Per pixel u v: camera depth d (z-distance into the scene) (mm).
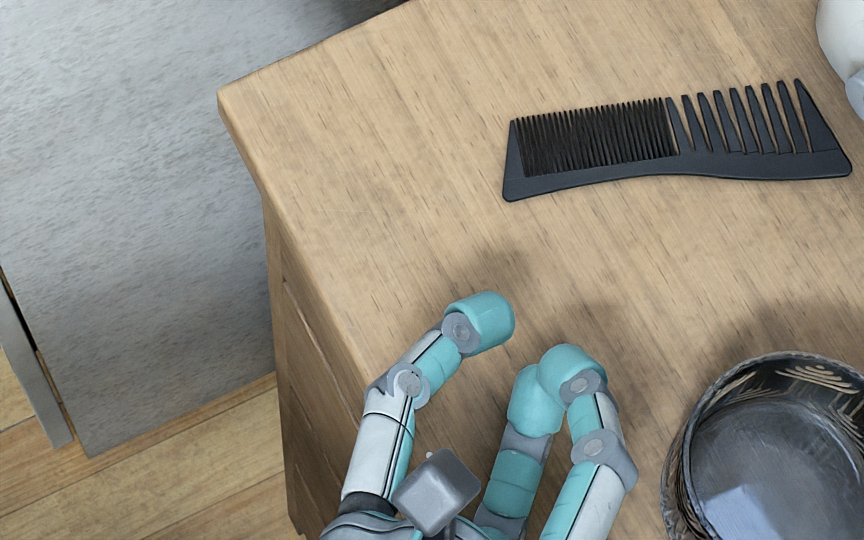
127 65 1071
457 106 867
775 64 870
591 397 737
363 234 845
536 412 771
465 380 818
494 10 885
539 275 835
